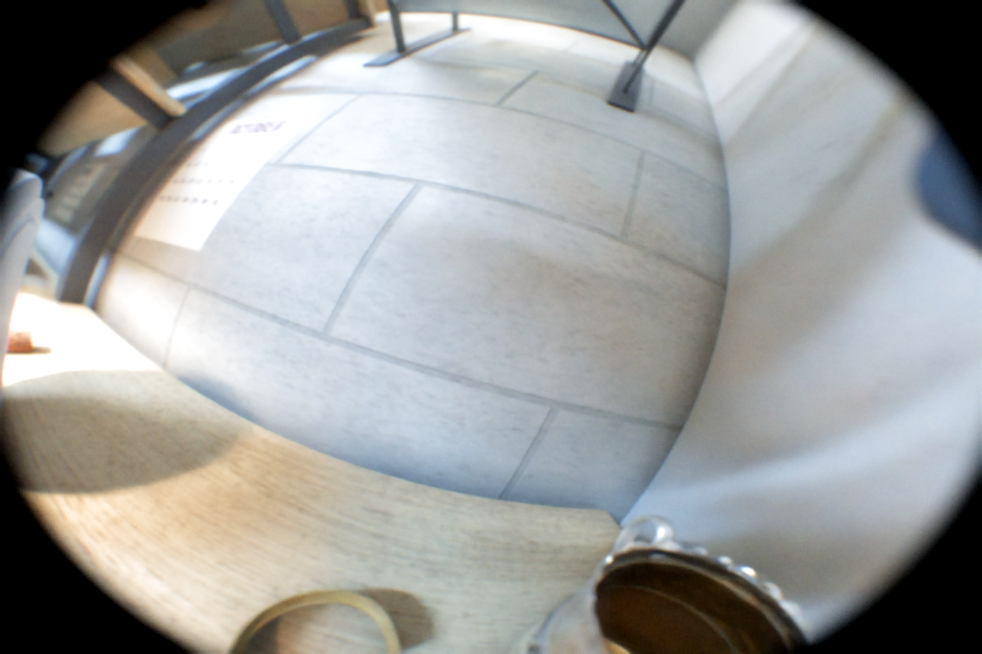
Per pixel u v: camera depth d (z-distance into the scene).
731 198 0.231
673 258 0.214
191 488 0.064
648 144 0.230
